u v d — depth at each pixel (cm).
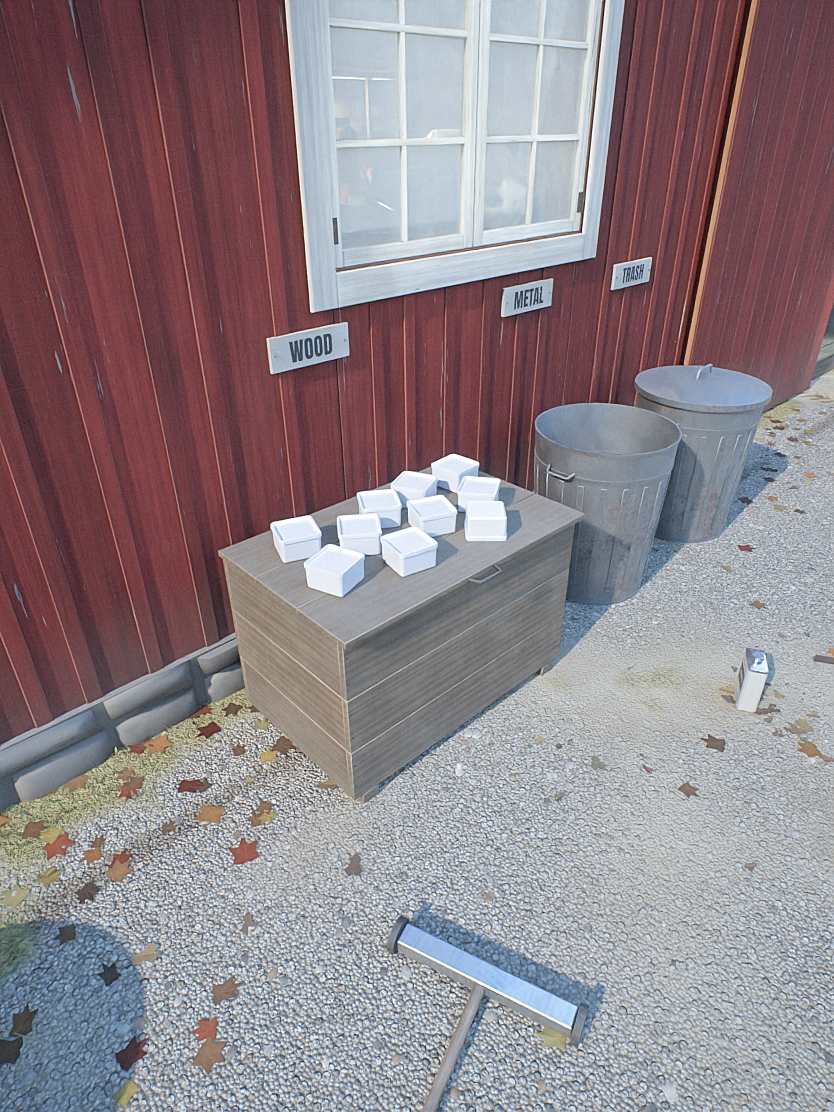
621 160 276.0
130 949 163.4
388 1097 138.1
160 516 199.0
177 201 169.8
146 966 160.1
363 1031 148.2
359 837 188.6
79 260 160.9
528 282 266.9
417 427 255.6
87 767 208.0
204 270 181.3
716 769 207.3
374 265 216.4
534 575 214.0
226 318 190.2
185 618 217.9
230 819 193.8
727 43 295.3
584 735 219.3
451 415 264.5
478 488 216.1
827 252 429.1
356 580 182.1
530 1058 143.7
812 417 451.9
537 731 220.9
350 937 165.4
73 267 160.6
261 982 156.9
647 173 291.5
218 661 227.0
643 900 172.7
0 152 143.7
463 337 254.3
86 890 176.0
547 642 236.2
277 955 161.9
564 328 292.6
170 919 169.5
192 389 191.2
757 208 350.0
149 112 159.3
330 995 154.4
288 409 213.9
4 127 142.7
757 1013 150.6
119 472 186.1
